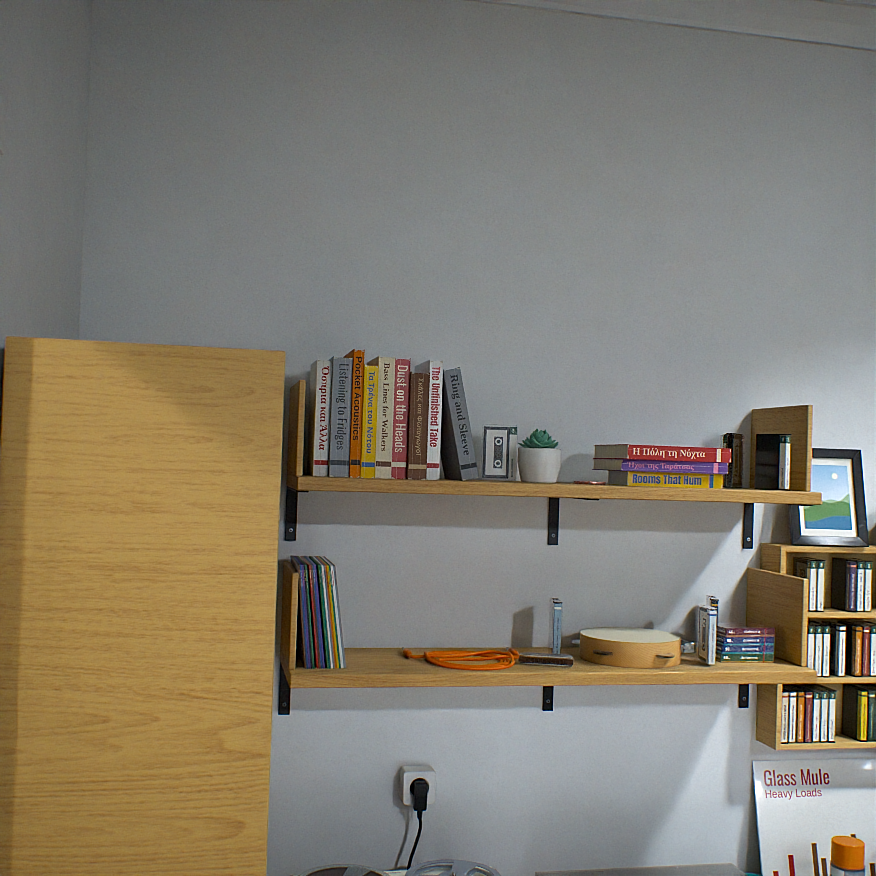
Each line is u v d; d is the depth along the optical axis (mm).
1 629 1236
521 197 2248
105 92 2079
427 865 2186
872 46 2410
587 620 2264
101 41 2079
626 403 2289
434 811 2191
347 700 2158
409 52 2204
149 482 1273
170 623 1275
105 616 1260
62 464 1253
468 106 2228
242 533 1294
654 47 2315
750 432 2347
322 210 2162
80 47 1928
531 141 2255
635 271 2298
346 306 2169
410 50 2204
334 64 2171
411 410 1978
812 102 2390
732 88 2351
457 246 2218
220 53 2125
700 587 2318
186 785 1276
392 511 2182
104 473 1262
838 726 2374
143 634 1269
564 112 2270
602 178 2286
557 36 2270
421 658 2065
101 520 1261
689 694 2309
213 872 1281
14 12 1314
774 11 2336
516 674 1951
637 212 2301
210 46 2121
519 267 2245
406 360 1987
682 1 2296
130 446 1269
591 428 2272
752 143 2359
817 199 2389
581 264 2273
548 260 2258
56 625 1249
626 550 2284
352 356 1977
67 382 1255
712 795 2316
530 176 2253
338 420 1957
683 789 2303
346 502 2163
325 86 2167
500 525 2228
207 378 1288
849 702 2345
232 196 2126
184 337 2103
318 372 1961
